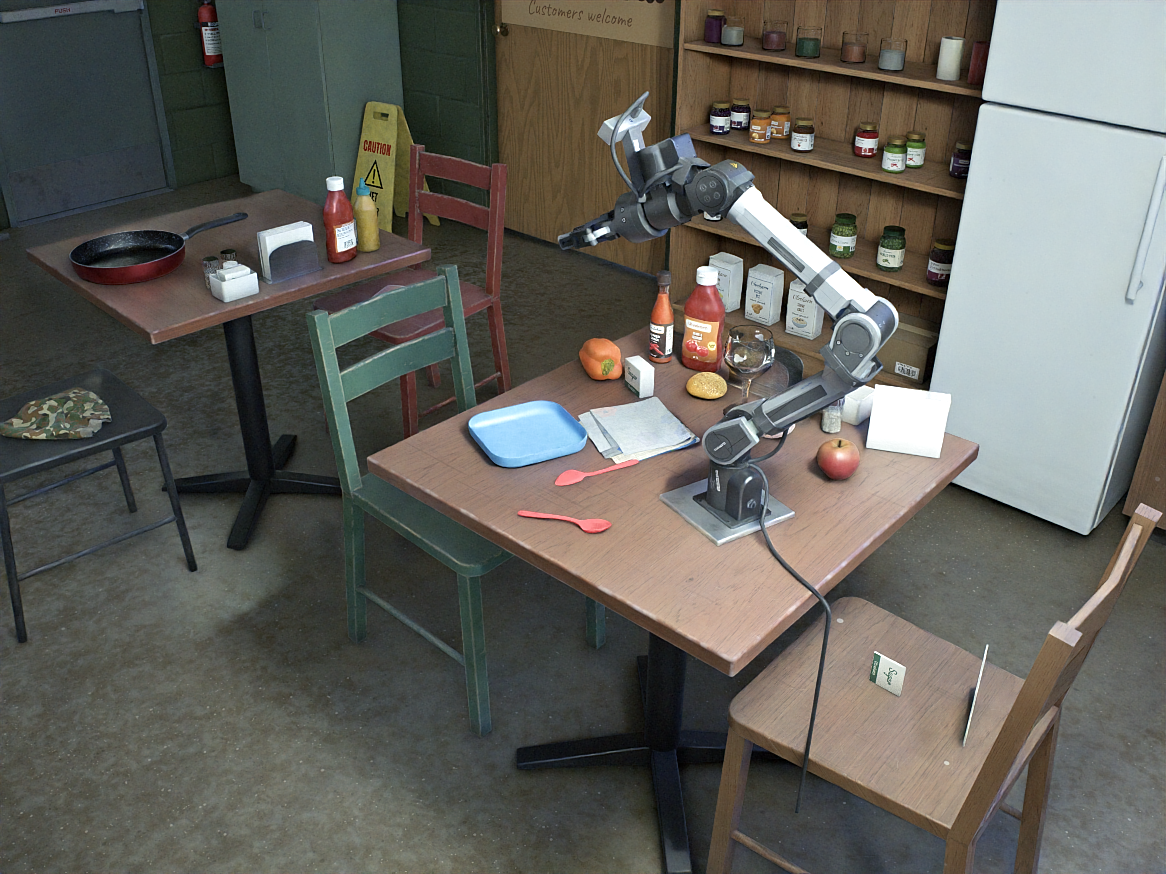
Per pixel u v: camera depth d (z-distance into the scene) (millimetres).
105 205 5472
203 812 2039
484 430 1858
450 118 4976
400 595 2648
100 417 2503
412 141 4900
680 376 2057
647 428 1838
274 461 3099
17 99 4987
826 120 3608
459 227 5169
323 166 5033
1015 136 2568
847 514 1639
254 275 2392
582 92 4451
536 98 4648
